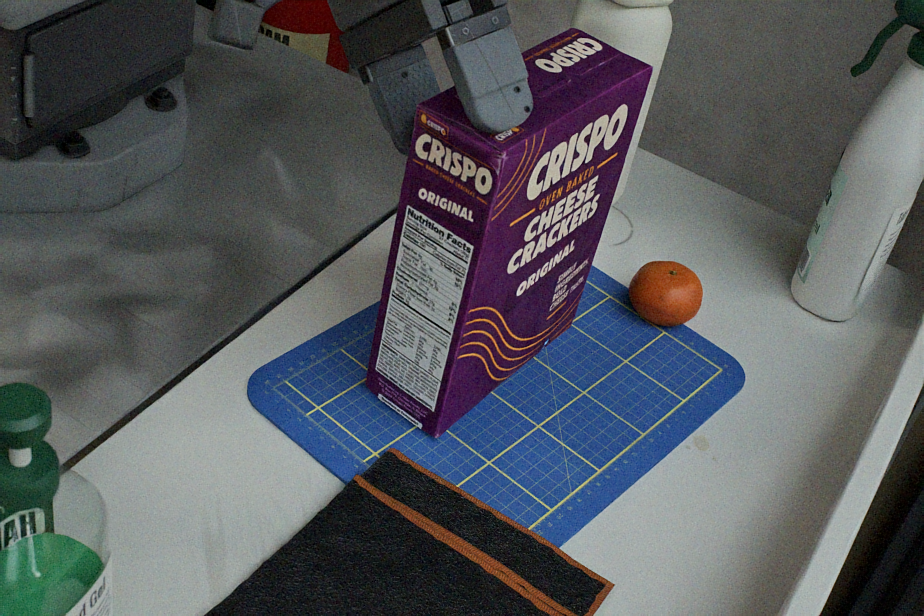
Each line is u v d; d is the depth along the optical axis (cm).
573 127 71.8
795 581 71.2
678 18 150.1
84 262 92.6
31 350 84.4
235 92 114.9
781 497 80.6
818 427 86.6
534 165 69.7
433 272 72.9
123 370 84.5
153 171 101.0
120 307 89.4
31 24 87.0
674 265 92.0
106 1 92.7
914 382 80.9
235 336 90.3
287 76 118.7
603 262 97.7
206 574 68.3
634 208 104.4
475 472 77.4
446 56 66.0
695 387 87.3
